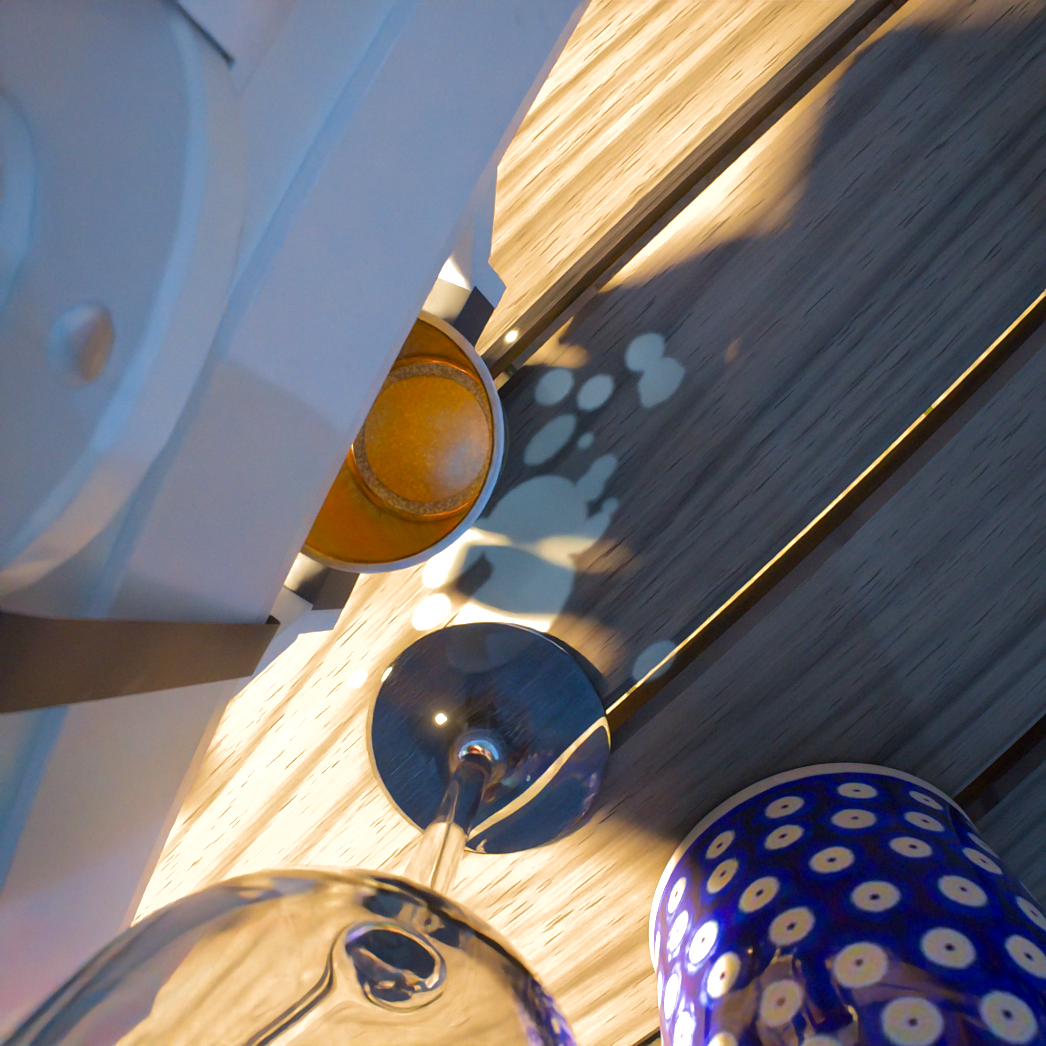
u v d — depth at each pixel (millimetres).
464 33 92
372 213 95
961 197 175
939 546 183
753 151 181
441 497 193
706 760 194
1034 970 115
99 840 104
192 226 56
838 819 162
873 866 142
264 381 93
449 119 99
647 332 186
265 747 206
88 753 93
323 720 203
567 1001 204
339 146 83
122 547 86
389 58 83
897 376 181
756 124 195
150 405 58
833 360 182
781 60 176
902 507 183
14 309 59
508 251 188
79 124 59
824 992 120
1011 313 176
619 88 181
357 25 79
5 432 58
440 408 190
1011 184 173
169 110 57
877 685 187
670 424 187
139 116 57
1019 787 186
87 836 101
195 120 56
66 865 99
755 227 181
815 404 183
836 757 190
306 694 203
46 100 60
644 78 180
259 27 64
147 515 85
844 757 190
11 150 58
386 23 83
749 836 172
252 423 94
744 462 186
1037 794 185
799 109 178
